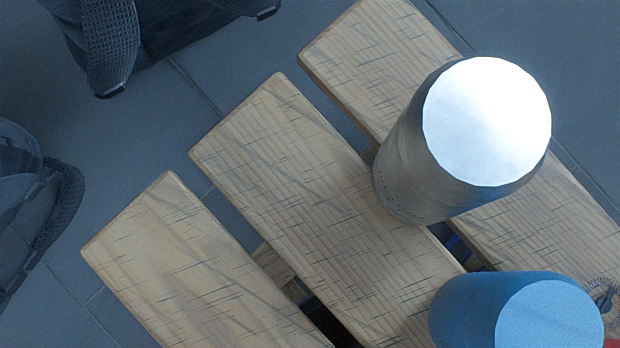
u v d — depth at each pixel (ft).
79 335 4.204
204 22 4.088
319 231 2.779
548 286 1.904
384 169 2.398
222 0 3.279
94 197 4.262
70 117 4.296
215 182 2.794
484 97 1.805
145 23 3.670
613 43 4.350
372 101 2.817
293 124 2.808
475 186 1.796
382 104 2.816
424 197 2.092
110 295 4.220
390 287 2.765
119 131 4.291
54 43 4.328
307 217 2.783
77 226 4.248
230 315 2.754
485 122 1.799
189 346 2.744
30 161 4.001
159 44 4.086
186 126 4.296
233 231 4.252
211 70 4.320
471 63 1.813
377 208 2.787
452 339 2.311
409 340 2.751
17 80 4.310
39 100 4.302
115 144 4.286
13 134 3.805
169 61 4.325
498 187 1.801
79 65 4.127
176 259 2.768
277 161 2.797
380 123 2.811
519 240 2.781
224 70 4.321
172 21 3.834
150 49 4.063
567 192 2.796
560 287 1.904
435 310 2.615
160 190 2.787
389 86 2.821
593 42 4.349
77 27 3.335
